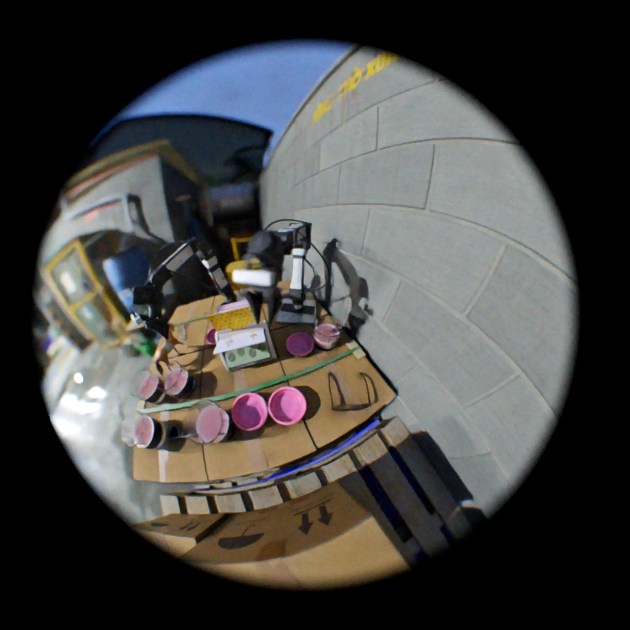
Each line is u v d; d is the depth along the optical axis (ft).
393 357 1.415
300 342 1.919
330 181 1.473
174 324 2.068
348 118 0.622
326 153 1.244
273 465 0.759
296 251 1.855
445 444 0.647
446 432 0.681
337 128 0.837
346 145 0.917
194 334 1.925
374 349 1.720
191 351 1.649
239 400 1.173
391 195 0.862
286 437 0.982
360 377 1.513
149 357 3.230
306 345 1.878
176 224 4.145
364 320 1.802
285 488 0.780
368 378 1.495
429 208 0.629
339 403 1.270
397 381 1.399
